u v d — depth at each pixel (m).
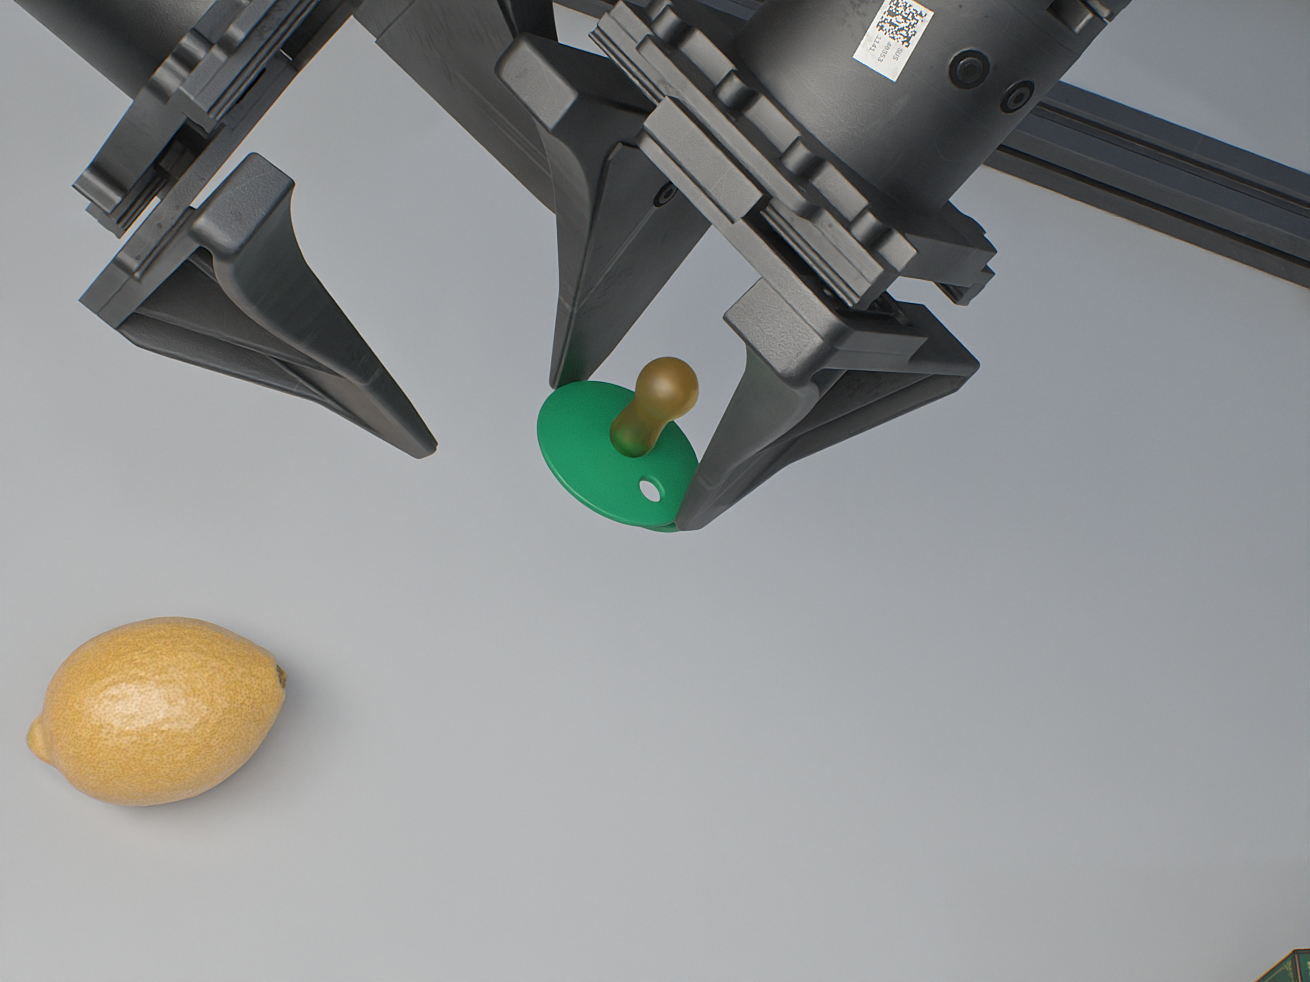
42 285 0.890
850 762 0.820
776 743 0.822
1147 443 0.868
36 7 0.483
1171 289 0.893
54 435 0.865
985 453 0.866
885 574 0.847
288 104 0.922
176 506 0.855
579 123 0.482
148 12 0.473
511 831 0.809
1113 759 0.821
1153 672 0.833
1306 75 0.932
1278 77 0.931
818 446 0.556
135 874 0.801
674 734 0.823
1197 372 0.880
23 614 0.838
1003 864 0.806
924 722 0.826
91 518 0.853
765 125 0.471
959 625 0.840
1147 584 0.847
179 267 0.516
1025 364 0.880
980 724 0.825
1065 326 0.887
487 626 0.838
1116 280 0.895
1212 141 0.884
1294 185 0.877
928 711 0.827
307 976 0.789
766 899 0.800
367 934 0.794
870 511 0.857
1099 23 0.476
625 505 0.560
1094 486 0.861
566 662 0.833
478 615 0.840
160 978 0.788
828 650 0.836
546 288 0.891
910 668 0.833
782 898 0.801
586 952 0.793
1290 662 0.835
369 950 0.792
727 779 0.817
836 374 0.489
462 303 0.888
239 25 0.448
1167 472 0.864
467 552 0.849
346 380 0.530
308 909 0.797
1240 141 0.919
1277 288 0.894
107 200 0.519
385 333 0.883
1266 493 0.861
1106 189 0.896
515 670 0.832
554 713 0.826
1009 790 0.816
